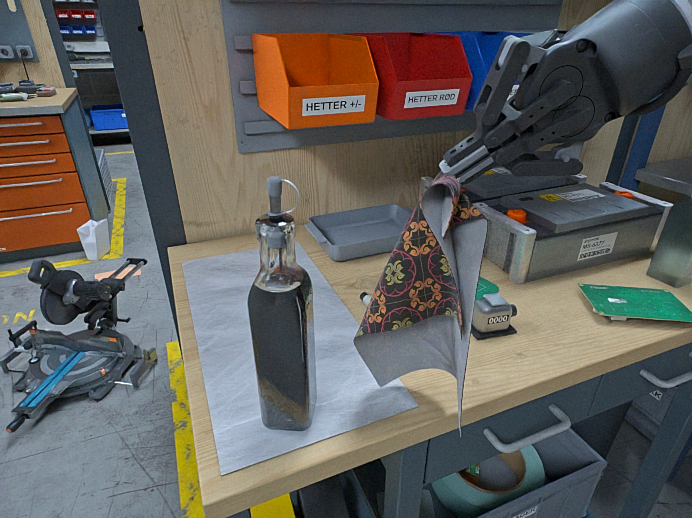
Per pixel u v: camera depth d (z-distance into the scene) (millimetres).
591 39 305
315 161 973
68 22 4986
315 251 902
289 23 825
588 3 1072
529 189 959
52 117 2477
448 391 561
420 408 536
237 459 472
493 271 830
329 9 841
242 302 735
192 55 793
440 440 593
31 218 2654
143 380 1834
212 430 508
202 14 772
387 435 501
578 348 636
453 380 578
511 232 787
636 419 1497
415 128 1026
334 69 849
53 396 1662
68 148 2570
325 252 898
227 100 848
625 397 756
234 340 647
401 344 538
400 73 939
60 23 4964
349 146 989
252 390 559
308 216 1026
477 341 648
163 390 1784
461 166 357
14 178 2534
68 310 1771
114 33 735
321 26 849
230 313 707
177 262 860
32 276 1594
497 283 792
